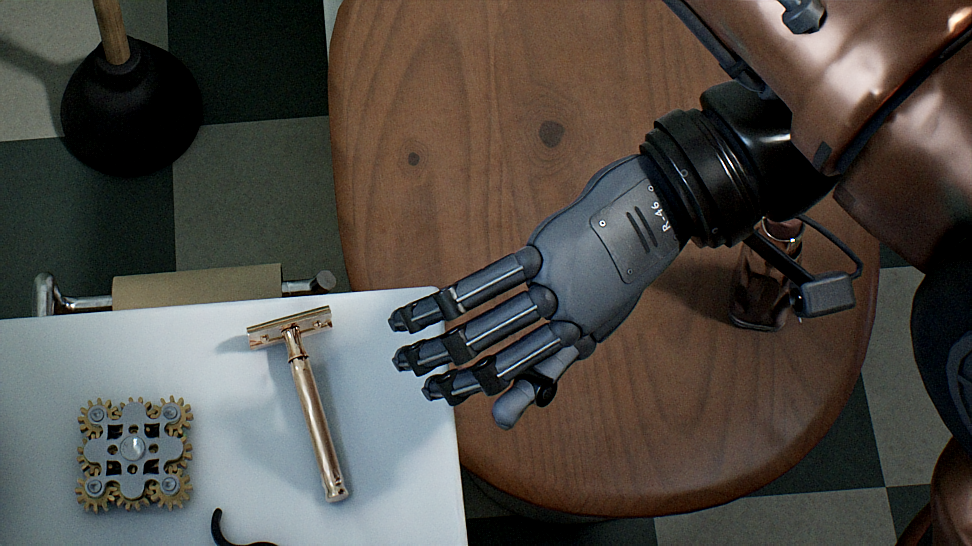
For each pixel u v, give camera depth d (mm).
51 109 2093
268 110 2079
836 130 678
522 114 1548
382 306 1104
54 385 1092
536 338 953
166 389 1087
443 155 1535
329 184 2035
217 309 1108
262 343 1091
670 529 1847
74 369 1096
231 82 2098
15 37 2137
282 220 2018
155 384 1089
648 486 1405
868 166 675
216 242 2010
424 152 1537
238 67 2106
